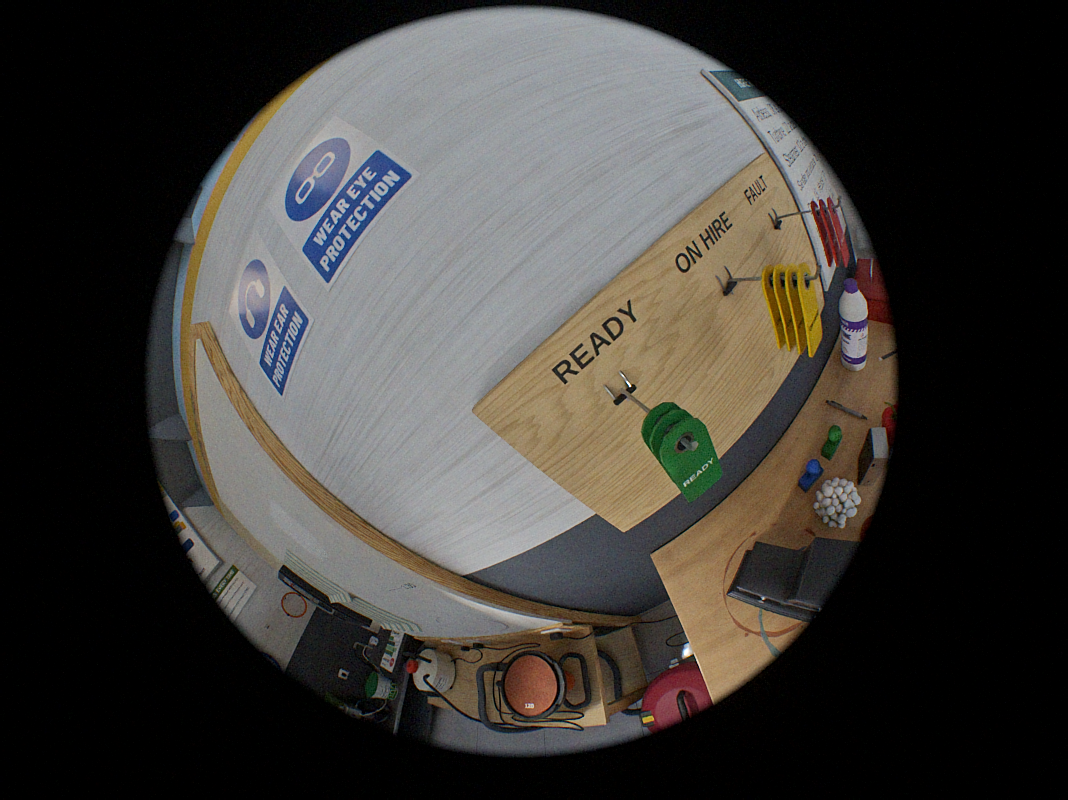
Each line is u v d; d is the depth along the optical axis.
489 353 0.250
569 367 0.233
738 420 0.267
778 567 0.122
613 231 0.208
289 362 0.241
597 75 0.118
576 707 0.191
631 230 0.207
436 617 0.440
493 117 0.155
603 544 0.376
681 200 0.189
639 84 0.117
